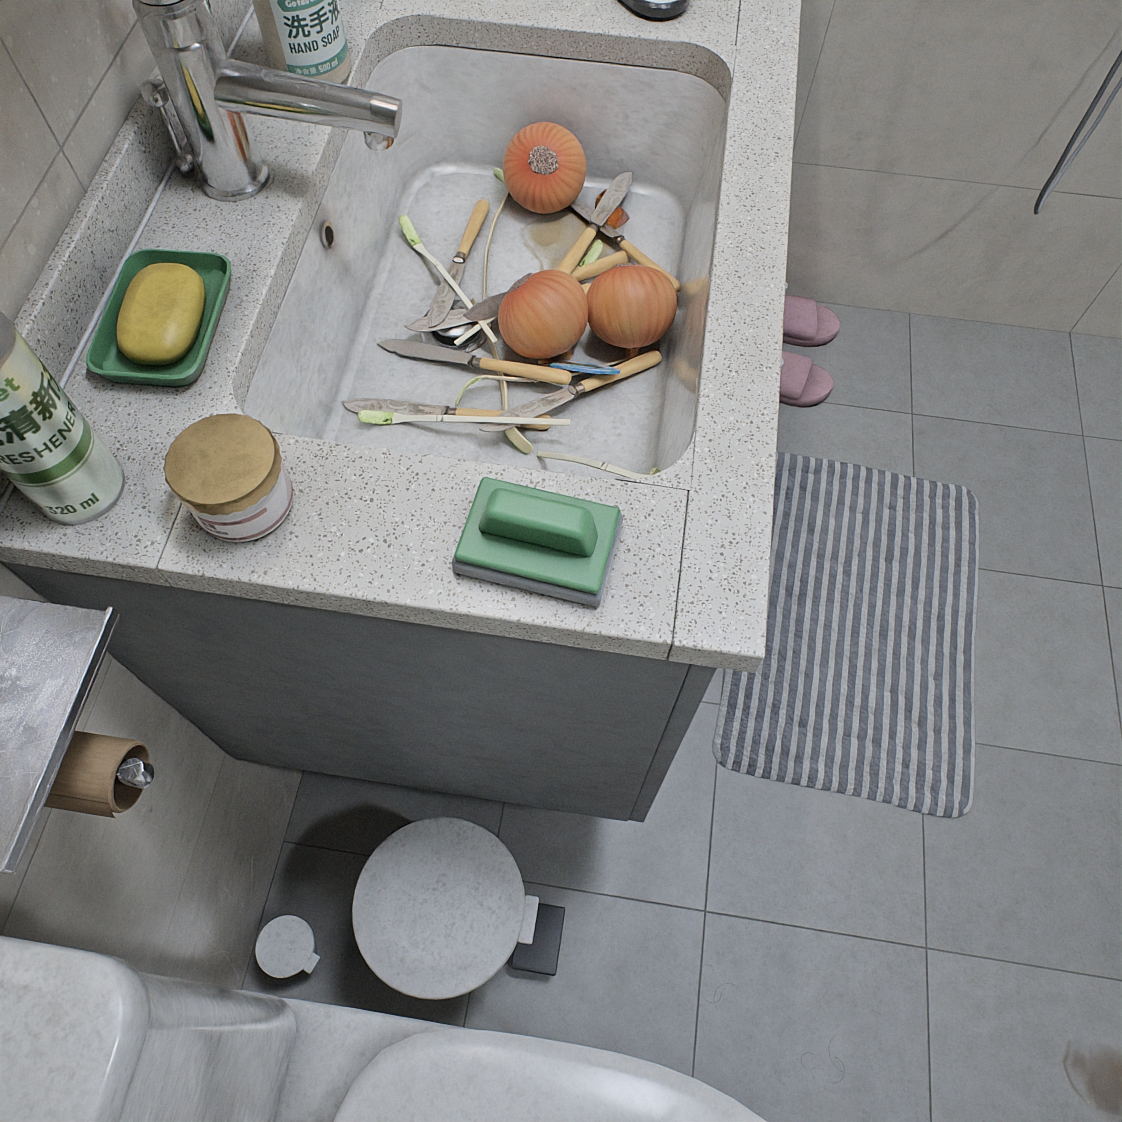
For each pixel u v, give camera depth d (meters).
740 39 0.792
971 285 1.645
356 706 0.774
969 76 1.309
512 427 0.751
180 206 0.696
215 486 0.521
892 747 1.334
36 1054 0.447
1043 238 1.533
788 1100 1.139
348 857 1.269
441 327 0.799
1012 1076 1.152
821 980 1.201
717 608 0.545
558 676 0.629
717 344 0.637
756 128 0.740
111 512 0.573
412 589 0.550
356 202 0.800
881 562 1.475
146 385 0.618
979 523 1.519
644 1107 0.745
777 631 1.418
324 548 0.562
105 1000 0.459
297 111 0.630
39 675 0.514
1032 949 1.220
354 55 0.779
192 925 1.006
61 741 0.491
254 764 1.125
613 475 0.754
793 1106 1.136
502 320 0.768
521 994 1.192
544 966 1.163
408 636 0.605
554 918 1.189
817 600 1.445
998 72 1.298
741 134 0.737
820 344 1.681
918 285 1.664
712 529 0.570
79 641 0.523
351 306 0.803
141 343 0.603
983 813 1.302
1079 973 1.207
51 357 0.604
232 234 0.683
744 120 0.744
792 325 1.652
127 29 0.661
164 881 0.921
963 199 1.490
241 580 0.552
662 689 0.619
